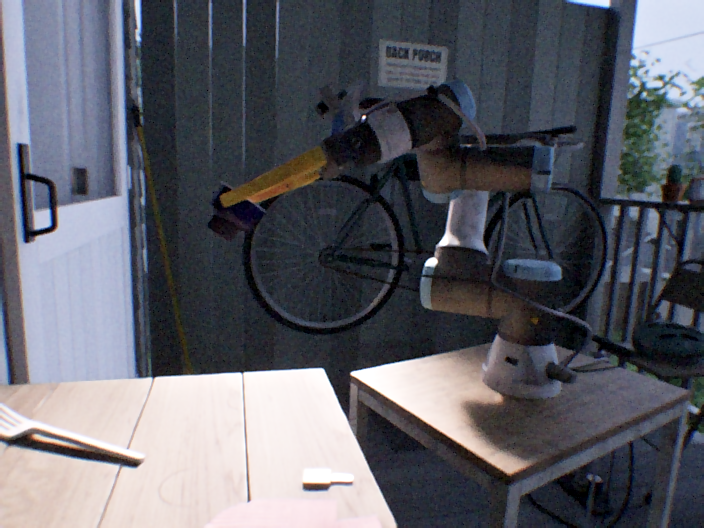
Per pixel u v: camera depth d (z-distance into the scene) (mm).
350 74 2251
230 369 2362
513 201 2191
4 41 752
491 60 2400
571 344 2817
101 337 1348
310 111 2238
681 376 1646
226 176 2200
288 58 2174
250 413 623
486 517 1565
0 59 752
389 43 2264
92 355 1259
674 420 815
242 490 469
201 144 2151
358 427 840
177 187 2159
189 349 2297
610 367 902
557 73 2497
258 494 464
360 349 2505
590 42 2510
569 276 2731
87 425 575
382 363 2549
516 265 772
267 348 2387
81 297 1171
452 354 951
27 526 406
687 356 1708
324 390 700
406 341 2560
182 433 568
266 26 2128
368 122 608
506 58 2417
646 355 1776
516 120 2488
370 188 2025
